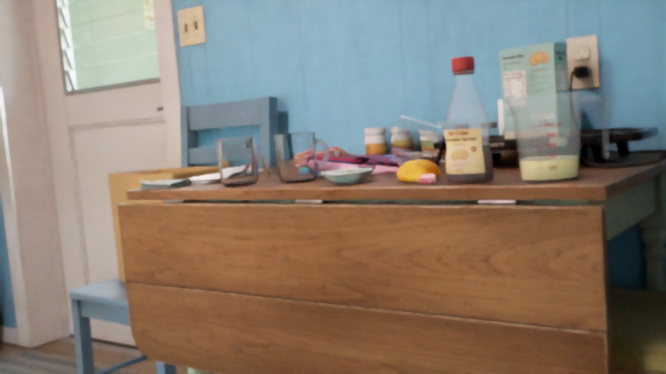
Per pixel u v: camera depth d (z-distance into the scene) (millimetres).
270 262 1343
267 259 1346
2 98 3026
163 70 2404
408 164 1252
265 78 2162
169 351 1547
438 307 1142
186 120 2301
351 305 1246
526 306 1054
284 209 1307
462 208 1096
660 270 1488
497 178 1203
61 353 3002
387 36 1897
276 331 1355
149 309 1570
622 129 1461
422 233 1143
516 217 1047
